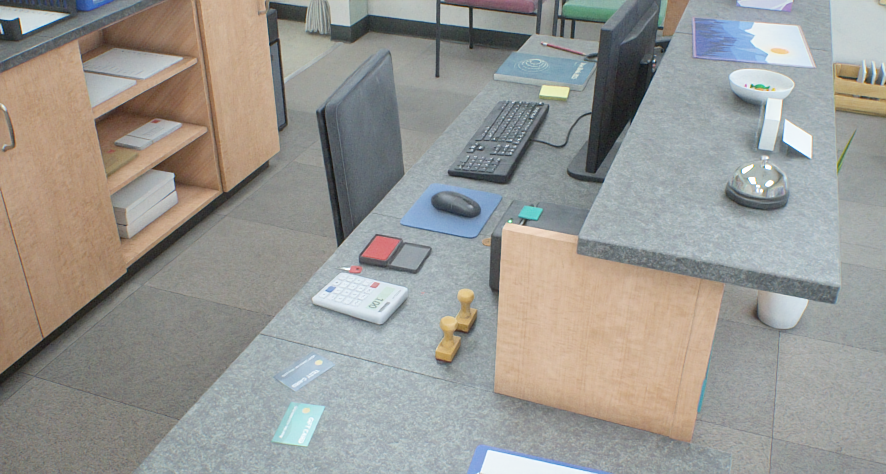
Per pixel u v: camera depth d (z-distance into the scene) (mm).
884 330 2726
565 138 2172
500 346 1303
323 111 1971
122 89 2709
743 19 1942
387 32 5180
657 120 1451
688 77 1626
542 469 1211
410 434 1271
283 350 1434
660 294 1162
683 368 1208
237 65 3172
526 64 2576
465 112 2306
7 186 2259
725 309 2812
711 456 1243
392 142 2320
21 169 2294
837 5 4268
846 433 2330
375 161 2201
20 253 2348
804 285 1051
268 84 3402
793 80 1619
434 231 1770
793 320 2701
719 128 1426
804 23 1925
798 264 1074
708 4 2039
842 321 2765
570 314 1229
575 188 1942
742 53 1737
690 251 1097
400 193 1911
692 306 1154
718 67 1674
